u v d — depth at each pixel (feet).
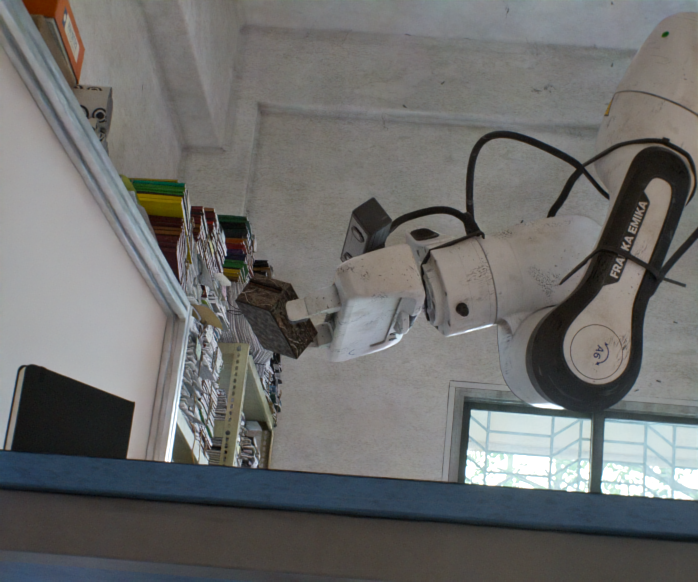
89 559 3.140
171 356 7.620
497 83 19.602
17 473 3.160
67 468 3.153
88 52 14.667
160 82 17.866
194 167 19.393
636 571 2.989
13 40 5.257
